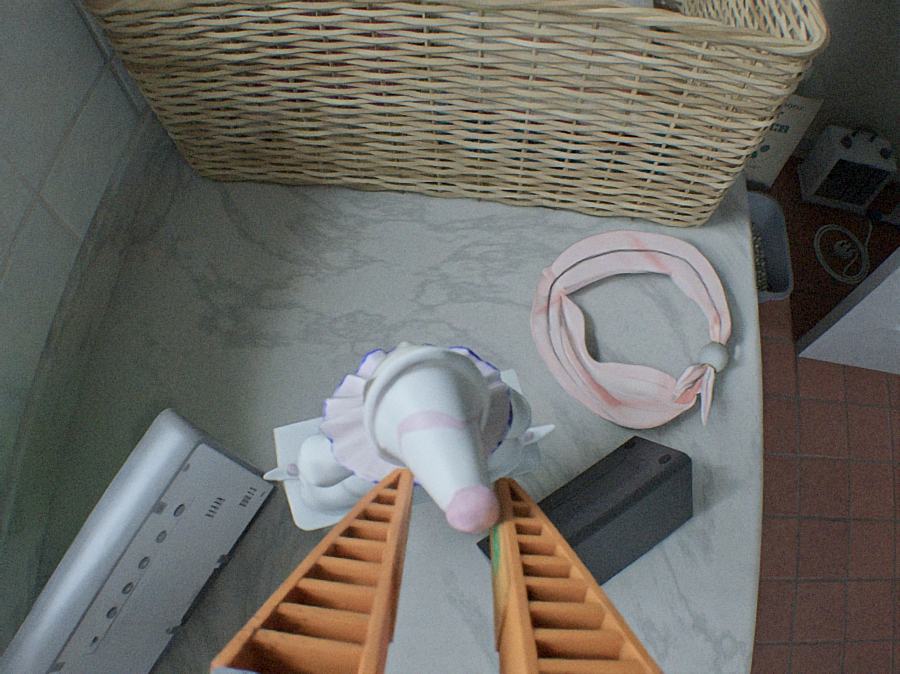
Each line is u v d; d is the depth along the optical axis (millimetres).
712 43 348
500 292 540
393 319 532
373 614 115
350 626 113
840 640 1197
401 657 429
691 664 419
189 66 426
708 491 471
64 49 418
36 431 446
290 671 105
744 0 480
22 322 432
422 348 177
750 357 513
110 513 309
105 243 523
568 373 508
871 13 1188
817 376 1452
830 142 1481
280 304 540
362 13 367
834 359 1439
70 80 437
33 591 437
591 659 114
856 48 1297
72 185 473
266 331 531
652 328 525
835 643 1195
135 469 319
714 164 461
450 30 377
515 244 558
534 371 513
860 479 1344
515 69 403
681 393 482
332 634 113
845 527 1301
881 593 1231
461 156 512
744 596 437
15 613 411
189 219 578
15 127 384
